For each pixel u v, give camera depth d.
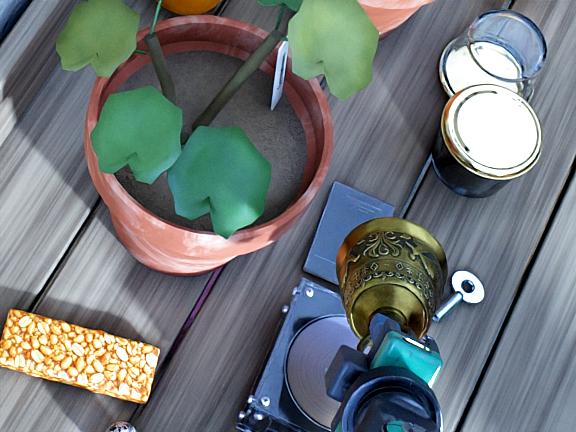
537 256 1.283
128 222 1.104
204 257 1.105
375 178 1.298
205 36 1.185
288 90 1.182
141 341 1.202
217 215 1.032
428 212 1.289
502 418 1.208
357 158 1.305
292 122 1.170
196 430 1.172
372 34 1.050
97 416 1.168
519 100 1.277
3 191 1.249
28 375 1.177
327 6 1.039
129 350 1.181
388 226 1.091
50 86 1.302
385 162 1.307
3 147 1.268
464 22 1.388
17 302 1.204
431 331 1.237
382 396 0.876
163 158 0.999
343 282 1.073
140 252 1.198
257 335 1.216
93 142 1.018
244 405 1.187
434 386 1.214
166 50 1.186
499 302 1.257
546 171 1.323
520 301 1.260
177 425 1.172
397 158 1.310
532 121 1.269
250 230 1.085
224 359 1.203
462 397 1.213
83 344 1.178
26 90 1.249
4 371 1.176
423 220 1.285
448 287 1.258
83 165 1.269
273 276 1.242
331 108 1.326
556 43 1.390
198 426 1.174
